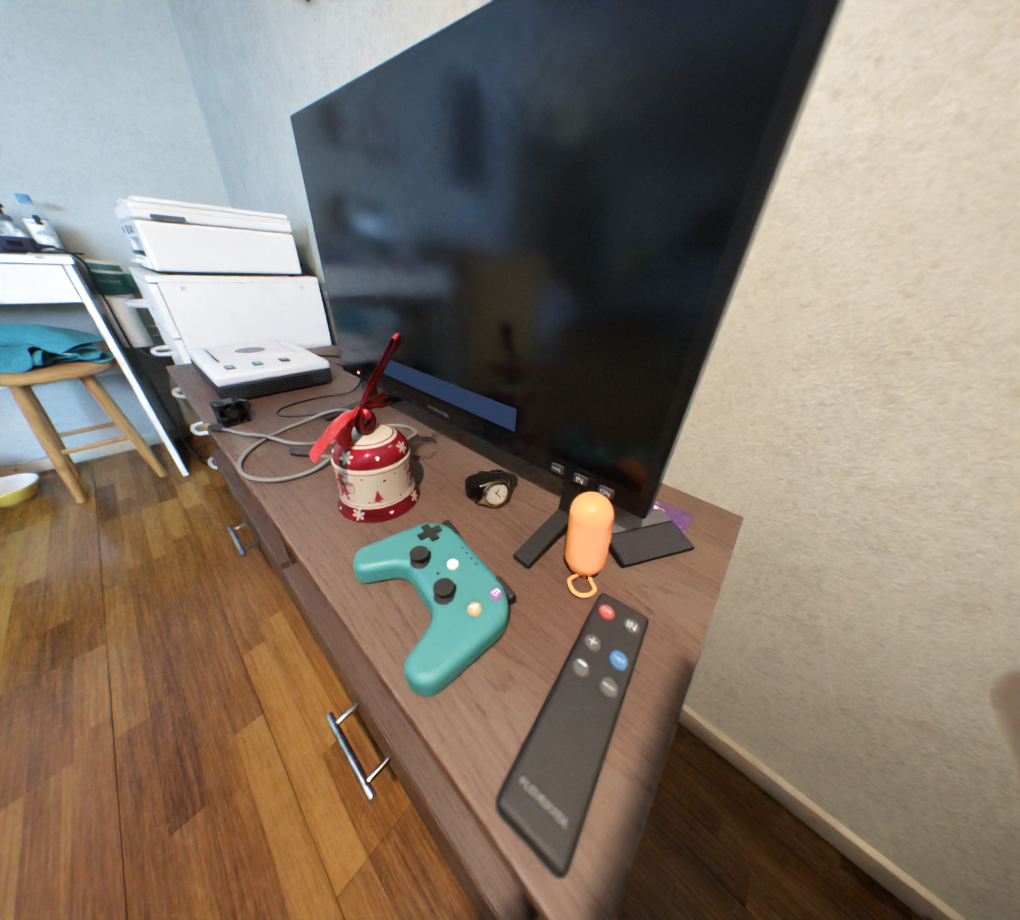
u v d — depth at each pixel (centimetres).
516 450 39.2
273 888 45.2
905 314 29.0
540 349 31.7
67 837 48.1
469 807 18.5
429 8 48.1
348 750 46.3
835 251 30.4
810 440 36.5
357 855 48.1
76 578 84.7
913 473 32.1
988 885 40.2
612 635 25.2
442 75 28.3
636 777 19.4
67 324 112.3
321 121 41.8
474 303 35.3
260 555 94.2
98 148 106.5
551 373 31.8
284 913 43.6
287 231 89.3
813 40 15.2
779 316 34.5
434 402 47.5
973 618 32.9
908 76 24.9
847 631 40.7
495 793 18.5
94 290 116.4
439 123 30.2
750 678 52.0
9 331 90.9
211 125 117.6
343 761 56.9
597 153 22.6
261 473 43.6
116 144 108.7
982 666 33.7
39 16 91.9
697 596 30.6
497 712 21.8
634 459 29.1
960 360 27.9
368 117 36.0
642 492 29.8
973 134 24.0
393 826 50.8
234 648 72.0
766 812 54.3
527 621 27.5
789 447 38.0
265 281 88.9
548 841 16.0
